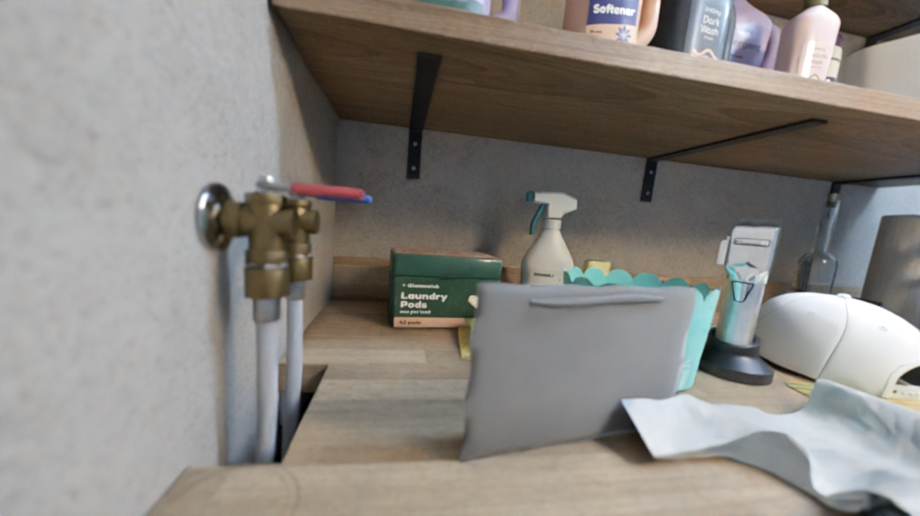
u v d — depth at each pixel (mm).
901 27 763
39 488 128
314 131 491
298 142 419
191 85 204
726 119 494
